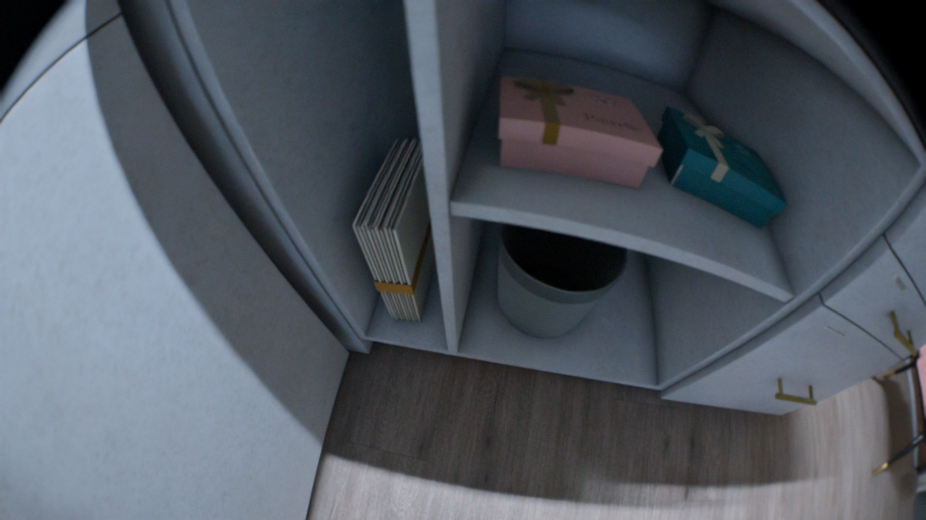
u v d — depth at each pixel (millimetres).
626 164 256
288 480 445
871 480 416
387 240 418
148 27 66
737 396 485
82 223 98
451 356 715
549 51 470
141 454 176
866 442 495
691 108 405
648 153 234
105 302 135
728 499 544
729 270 246
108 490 131
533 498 591
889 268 91
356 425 658
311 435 515
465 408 669
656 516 554
